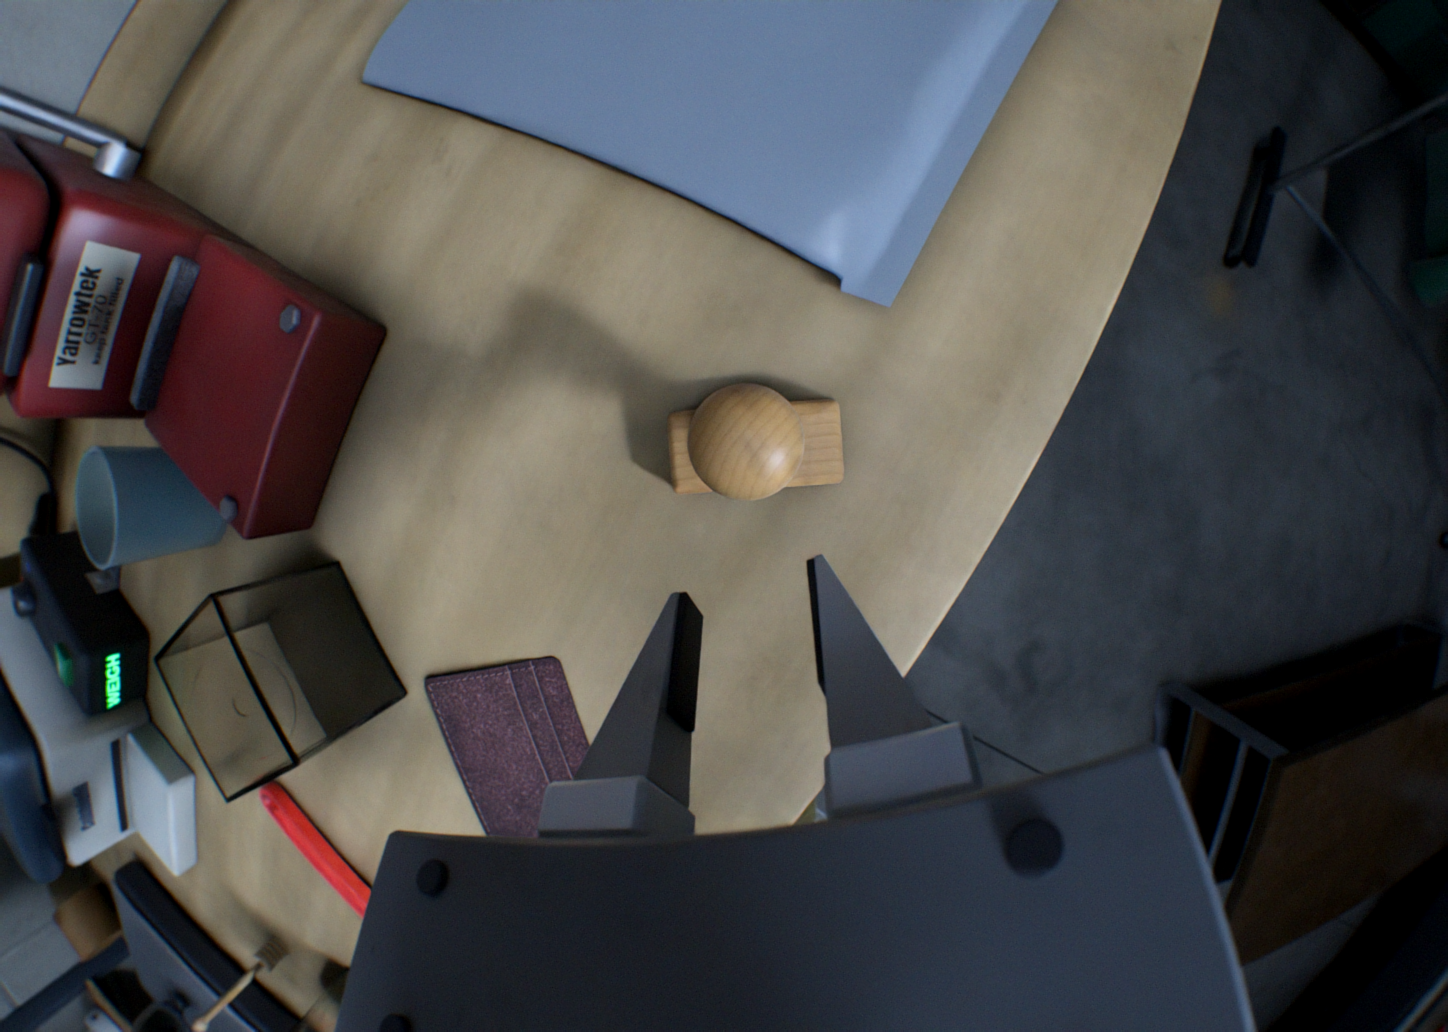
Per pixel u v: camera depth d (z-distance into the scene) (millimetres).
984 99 173
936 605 205
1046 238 186
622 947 52
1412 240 813
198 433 183
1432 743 569
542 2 178
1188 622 1040
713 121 179
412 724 234
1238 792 905
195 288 177
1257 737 734
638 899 56
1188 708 1058
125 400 173
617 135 185
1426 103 308
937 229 190
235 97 212
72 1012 280
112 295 142
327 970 275
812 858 53
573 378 209
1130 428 1016
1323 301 907
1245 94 862
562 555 217
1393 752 587
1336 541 967
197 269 174
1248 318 949
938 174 180
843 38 170
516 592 221
